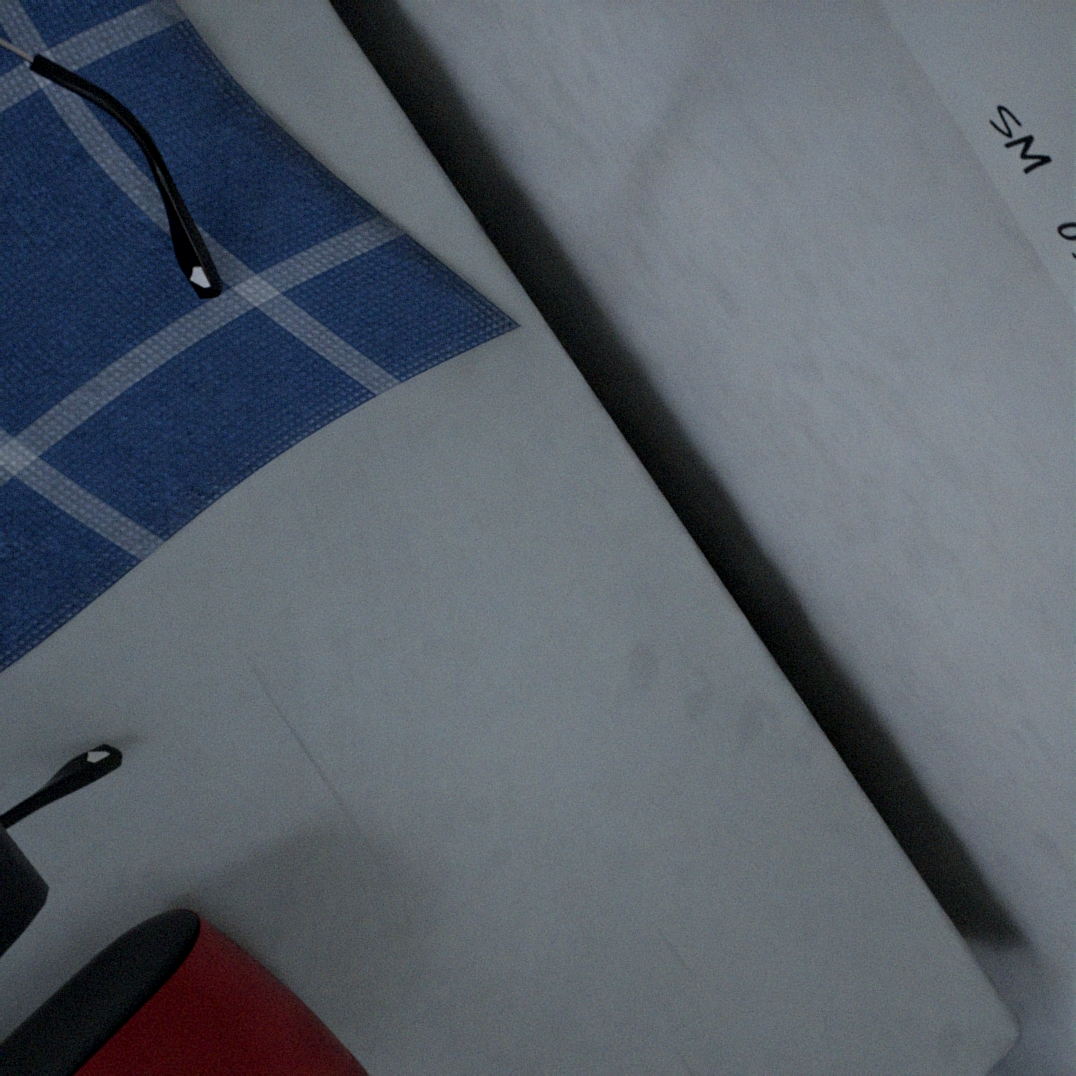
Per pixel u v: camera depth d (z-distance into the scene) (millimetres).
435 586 502
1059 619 489
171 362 480
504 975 503
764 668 535
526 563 512
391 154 505
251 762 482
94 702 469
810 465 521
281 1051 442
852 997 538
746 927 528
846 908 539
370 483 498
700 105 471
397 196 505
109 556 471
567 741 513
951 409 472
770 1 437
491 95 522
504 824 505
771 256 484
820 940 536
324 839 488
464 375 508
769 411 519
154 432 477
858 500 516
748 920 528
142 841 472
